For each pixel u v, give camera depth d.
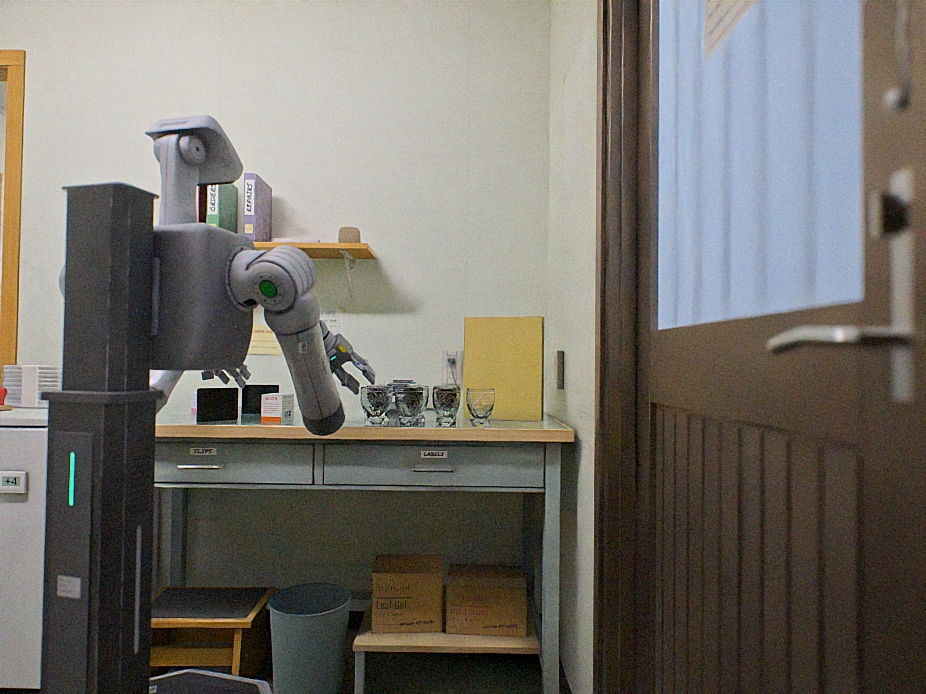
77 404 0.944
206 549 2.110
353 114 2.143
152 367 1.060
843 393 0.560
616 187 1.242
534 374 1.682
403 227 2.133
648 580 1.132
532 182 2.134
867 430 0.527
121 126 2.148
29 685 1.621
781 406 0.669
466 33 2.148
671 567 1.048
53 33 2.157
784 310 0.666
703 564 0.909
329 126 2.143
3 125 3.634
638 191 1.226
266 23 2.153
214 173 1.216
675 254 1.054
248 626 1.628
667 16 1.111
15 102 2.141
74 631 0.931
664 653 1.078
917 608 0.395
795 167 0.676
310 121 2.144
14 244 2.129
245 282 1.082
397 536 2.107
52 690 0.940
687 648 0.965
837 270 0.598
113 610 0.933
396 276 2.129
